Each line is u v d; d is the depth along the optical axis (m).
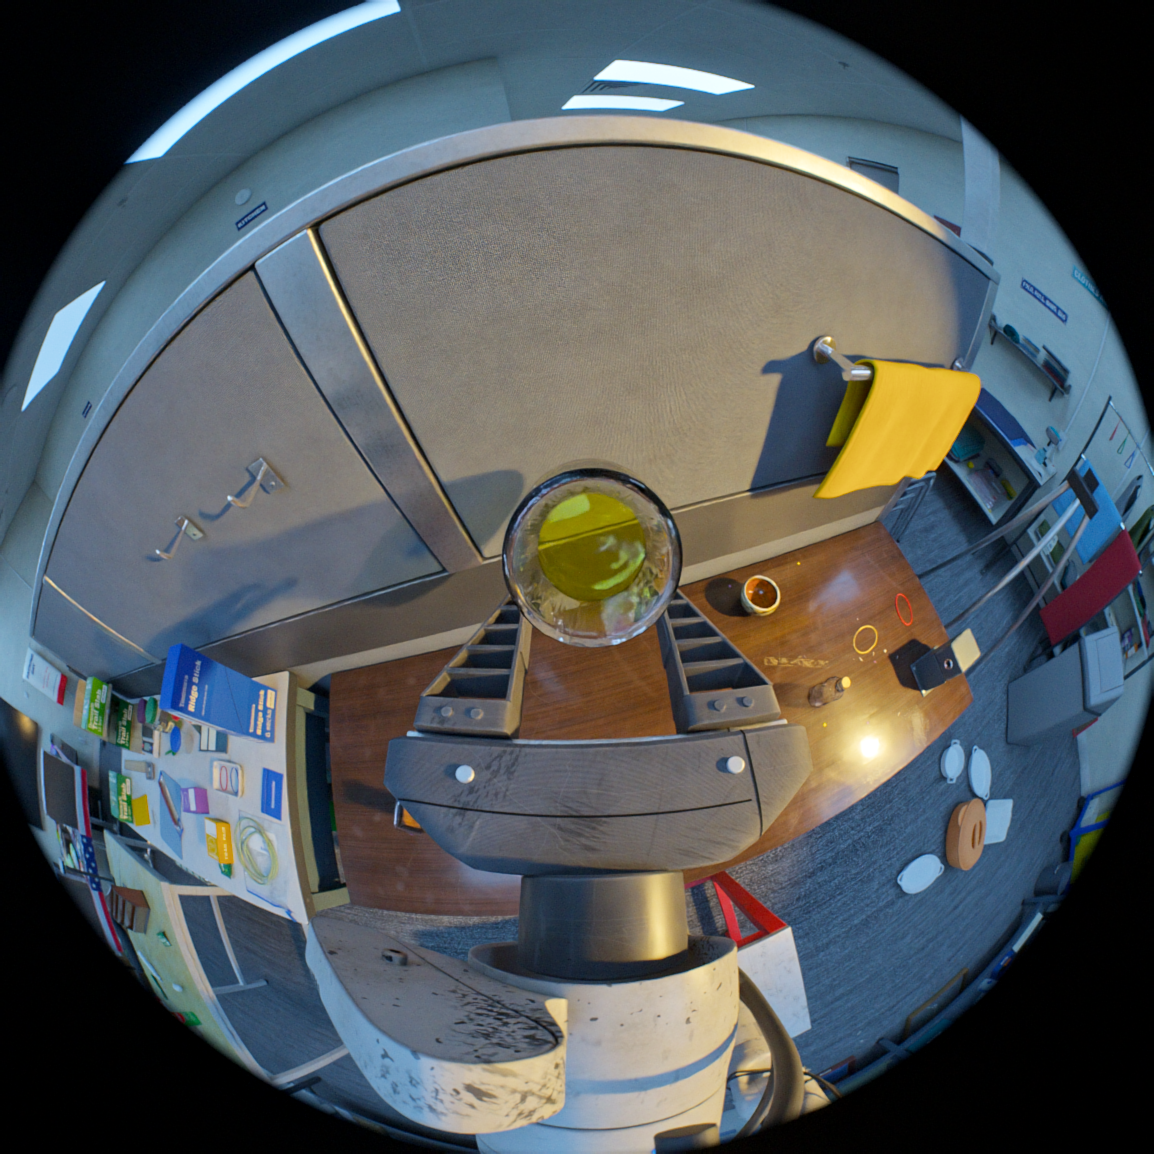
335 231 0.125
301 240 0.117
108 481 0.150
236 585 0.357
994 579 1.128
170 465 0.192
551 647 0.608
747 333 0.254
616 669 0.571
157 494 0.204
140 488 0.185
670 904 0.060
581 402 0.295
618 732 0.515
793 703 0.486
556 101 1.312
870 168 0.750
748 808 0.078
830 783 0.399
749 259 0.193
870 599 0.547
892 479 0.374
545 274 0.195
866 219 0.134
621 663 0.575
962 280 0.145
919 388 0.239
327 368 0.203
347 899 0.430
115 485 0.160
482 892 0.391
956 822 0.574
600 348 0.254
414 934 0.810
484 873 0.410
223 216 0.685
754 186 0.135
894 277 0.181
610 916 0.055
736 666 0.128
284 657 0.541
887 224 0.130
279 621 0.452
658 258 0.193
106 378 0.845
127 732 0.467
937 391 0.238
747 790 0.082
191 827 0.360
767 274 0.204
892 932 0.436
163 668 0.471
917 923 0.393
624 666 0.572
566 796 0.088
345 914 0.834
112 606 0.270
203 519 0.259
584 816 0.083
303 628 0.476
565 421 0.308
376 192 0.113
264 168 0.570
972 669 0.608
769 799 0.079
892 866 0.648
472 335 0.223
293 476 0.270
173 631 0.385
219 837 0.339
